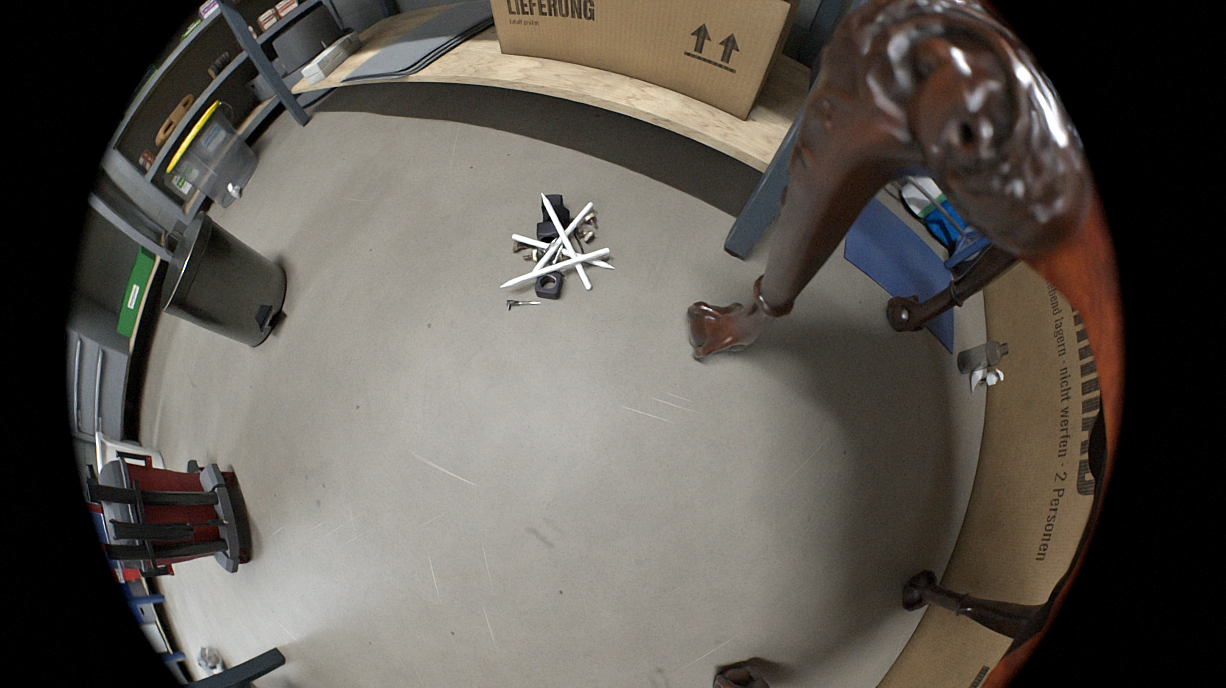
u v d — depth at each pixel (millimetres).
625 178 525
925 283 478
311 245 511
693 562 379
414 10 625
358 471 407
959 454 390
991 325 438
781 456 412
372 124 607
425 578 369
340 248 504
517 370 445
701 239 494
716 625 351
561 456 417
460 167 540
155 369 443
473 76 389
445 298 472
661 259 485
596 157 538
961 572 265
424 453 416
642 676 330
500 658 337
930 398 424
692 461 414
